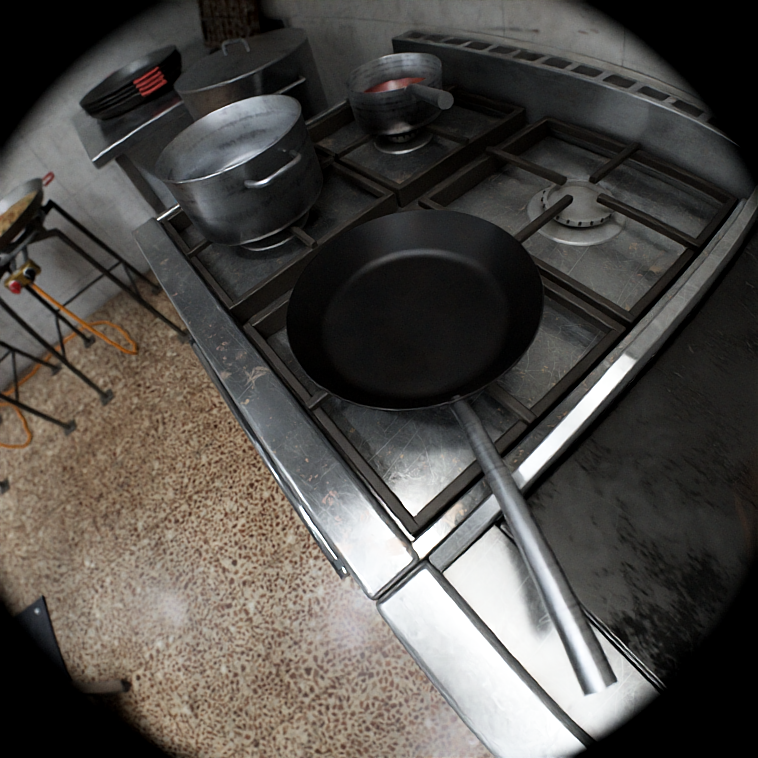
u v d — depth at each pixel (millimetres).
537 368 435
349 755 876
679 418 326
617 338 392
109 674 1091
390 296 468
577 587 282
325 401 431
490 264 444
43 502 1505
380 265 498
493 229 431
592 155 602
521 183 600
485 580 321
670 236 436
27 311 1839
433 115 651
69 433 1659
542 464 294
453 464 402
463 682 267
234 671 1044
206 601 1167
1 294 1695
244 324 574
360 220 590
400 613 302
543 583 221
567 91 566
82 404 1740
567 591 213
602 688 174
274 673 1023
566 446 332
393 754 860
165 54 1281
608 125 553
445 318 433
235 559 1219
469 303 436
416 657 284
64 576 1308
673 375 346
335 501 361
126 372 1774
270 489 1317
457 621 290
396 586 315
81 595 1256
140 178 1165
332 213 664
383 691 948
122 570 1277
